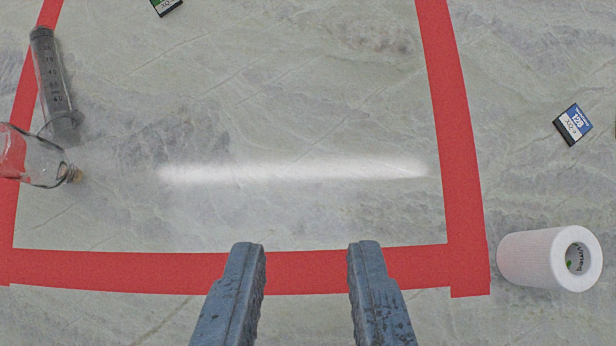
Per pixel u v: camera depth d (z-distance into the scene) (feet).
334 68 1.020
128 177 0.974
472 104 0.970
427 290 0.855
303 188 0.938
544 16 1.036
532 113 0.954
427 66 1.006
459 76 0.993
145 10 1.120
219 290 0.306
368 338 0.251
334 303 0.862
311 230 0.910
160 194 0.956
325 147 0.962
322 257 0.891
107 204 0.958
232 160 0.968
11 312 0.891
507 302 0.832
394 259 0.879
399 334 0.249
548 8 1.044
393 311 0.272
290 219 0.920
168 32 1.089
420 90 0.989
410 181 0.926
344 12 1.068
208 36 1.074
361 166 0.944
